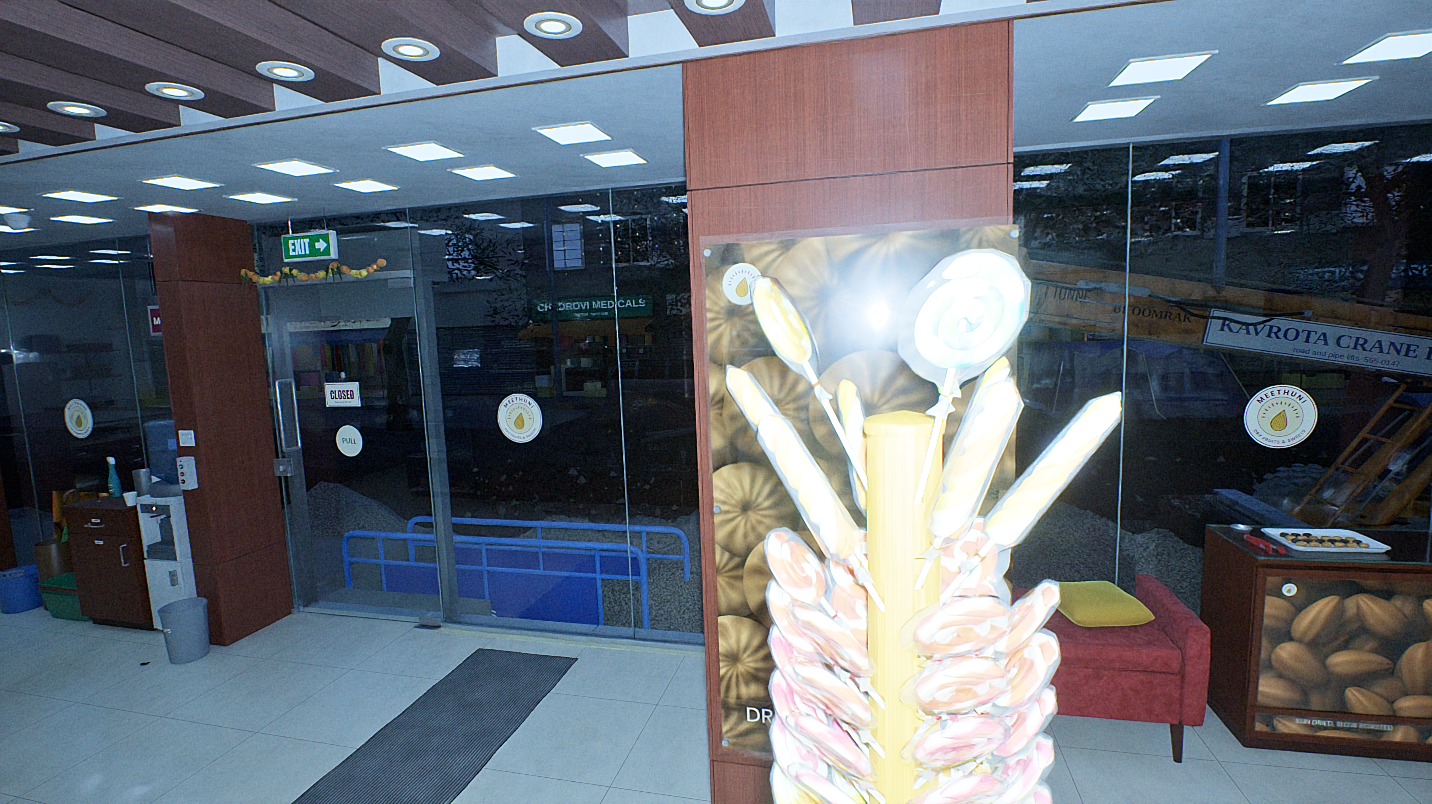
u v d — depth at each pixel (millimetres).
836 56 1706
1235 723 2785
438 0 1592
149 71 1693
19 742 3083
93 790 2736
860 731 434
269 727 3171
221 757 2946
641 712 3209
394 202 3830
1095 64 2068
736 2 1460
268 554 4319
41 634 4267
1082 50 1953
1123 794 2522
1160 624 2802
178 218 3761
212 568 3977
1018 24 1765
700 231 1847
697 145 1820
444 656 3835
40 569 4615
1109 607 2753
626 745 2957
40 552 4600
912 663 435
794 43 1702
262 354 4290
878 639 445
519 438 3921
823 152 1742
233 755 2959
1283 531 2871
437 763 2862
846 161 1731
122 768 2879
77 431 4810
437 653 3874
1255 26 1807
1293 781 2539
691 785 2681
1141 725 2942
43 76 1765
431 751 2946
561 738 3023
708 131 1808
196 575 4016
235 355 4105
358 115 2298
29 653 4001
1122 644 2646
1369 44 1935
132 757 2957
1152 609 2889
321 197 3605
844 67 1704
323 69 1741
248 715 3278
